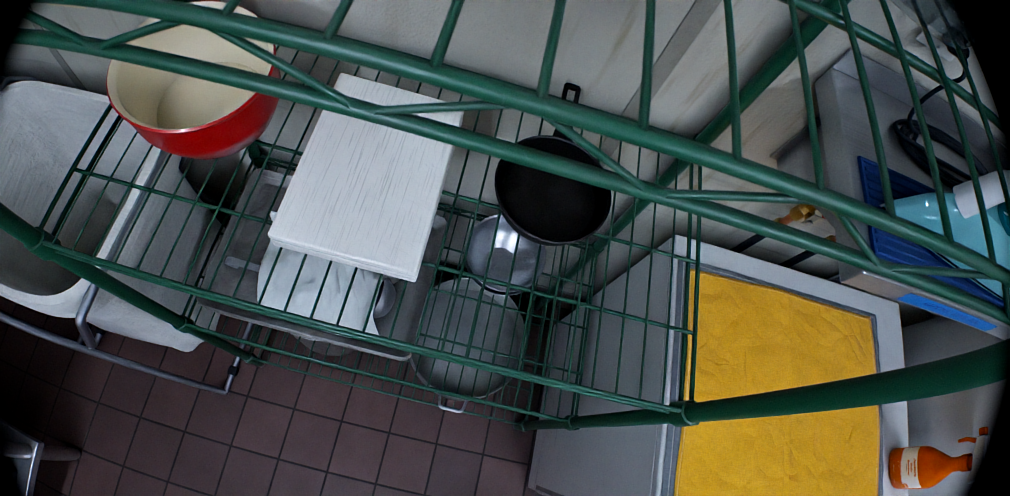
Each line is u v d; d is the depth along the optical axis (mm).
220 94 605
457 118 624
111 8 121
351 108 150
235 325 1494
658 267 940
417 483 1426
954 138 565
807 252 925
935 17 448
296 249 549
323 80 820
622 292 1099
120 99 498
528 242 1053
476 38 667
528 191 638
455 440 1491
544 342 1658
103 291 749
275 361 1479
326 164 567
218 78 147
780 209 880
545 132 829
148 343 1421
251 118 537
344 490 1382
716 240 1042
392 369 1535
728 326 842
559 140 643
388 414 1484
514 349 1472
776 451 773
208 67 146
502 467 1486
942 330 910
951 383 255
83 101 842
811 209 776
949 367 258
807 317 881
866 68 544
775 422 791
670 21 572
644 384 869
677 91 676
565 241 586
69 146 1010
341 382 1356
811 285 918
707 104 685
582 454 1081
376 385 1509
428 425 1493
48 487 1199
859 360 869
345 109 151
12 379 1281
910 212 454
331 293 947
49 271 1086
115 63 502
